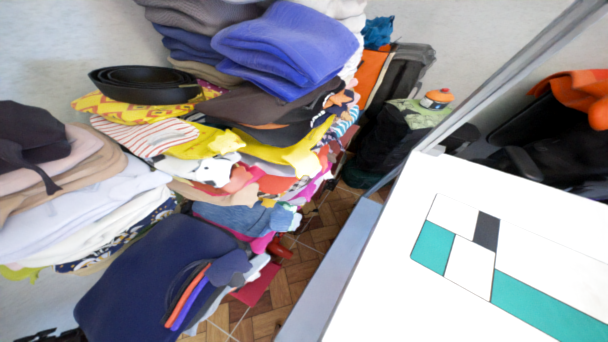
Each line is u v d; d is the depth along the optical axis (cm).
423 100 73.8
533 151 77.6
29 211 20.7
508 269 35.7
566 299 32.8
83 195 23.3
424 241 38.6
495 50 82.6
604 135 60.8
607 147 61.2
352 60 51.6
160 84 28.5
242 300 84.3
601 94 57.5
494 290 33.2
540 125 84.8
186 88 30.1
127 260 26.1
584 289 34.0
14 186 18.7
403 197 46.1
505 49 81.0
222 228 34.2
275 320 83.9
